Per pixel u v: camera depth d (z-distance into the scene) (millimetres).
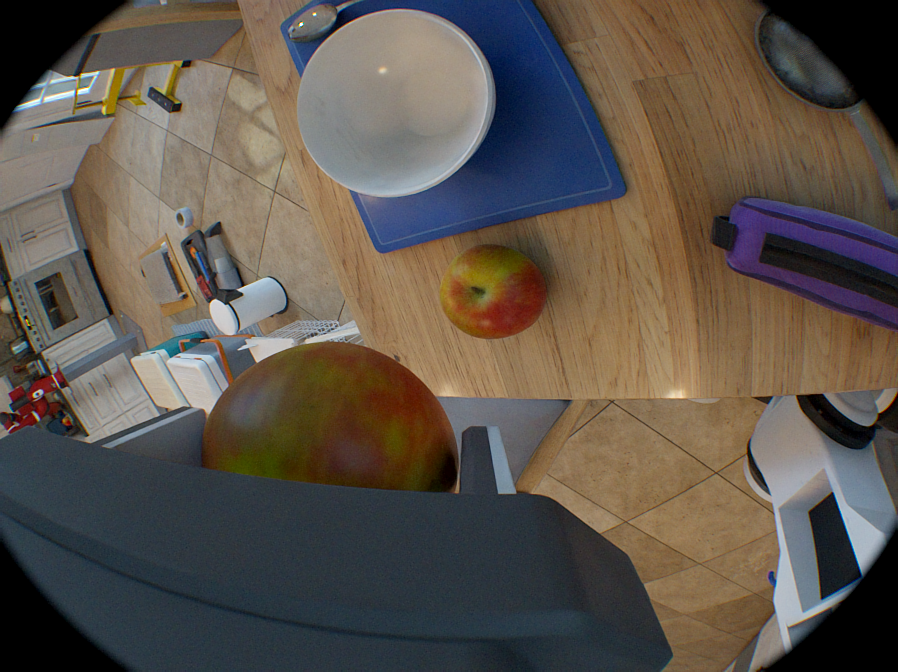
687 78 197
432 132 292
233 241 1745
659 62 199
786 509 348
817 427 342
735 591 1345
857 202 173
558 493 1544
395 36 231
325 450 89
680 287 275
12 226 2286
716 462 1140
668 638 1776
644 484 1323
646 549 1474
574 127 249
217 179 1606
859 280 159
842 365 226
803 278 183
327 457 89
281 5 287
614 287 301
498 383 400
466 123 271
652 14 179
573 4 199
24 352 2636
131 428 89
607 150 247
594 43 212
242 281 1840
